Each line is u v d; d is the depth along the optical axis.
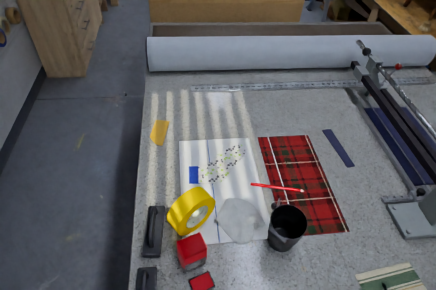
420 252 0.891
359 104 1.325
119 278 1.642
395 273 0.843
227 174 1.041
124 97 2.672
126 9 3.841
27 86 2.477
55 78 2.802
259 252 0.865
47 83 2.746
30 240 1.757
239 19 1.869
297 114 1.282
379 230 0.933
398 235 0.924
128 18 3.679
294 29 1.800
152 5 1.749
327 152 1.143
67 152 2.216
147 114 1.232
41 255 1.702
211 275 0.814
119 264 1.692
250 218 0.932
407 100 1.080
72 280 1.622
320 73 1.501
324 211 0.966
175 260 0.837
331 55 1.449
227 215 0.926
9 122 2.193
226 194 0.990
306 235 0.907
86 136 2.333
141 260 0.832
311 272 0.834
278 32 1.764
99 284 1.615
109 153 2.231
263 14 1.864
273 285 0.806
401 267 0.856
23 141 2.264
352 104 1.348
